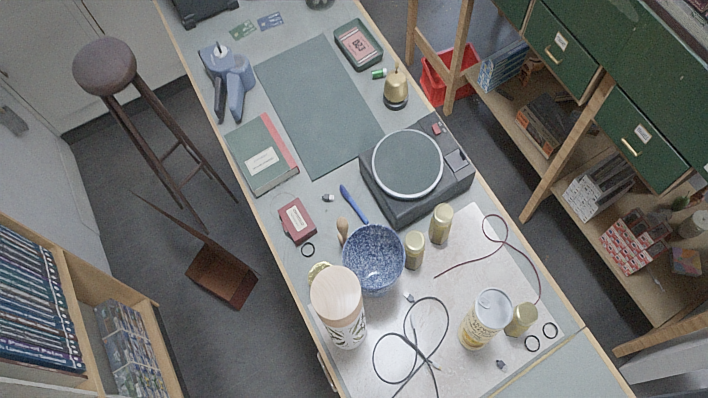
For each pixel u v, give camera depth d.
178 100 1.875
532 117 1.503
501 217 0.591
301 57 0.689
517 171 1.743
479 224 0.588
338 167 0.622
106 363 1.266
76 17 1.433
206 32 0.714
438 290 0.557
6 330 0.785
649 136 0.943
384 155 0.567
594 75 1.013
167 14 0.729
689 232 1.367
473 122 1.826
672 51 0.816
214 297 1.571
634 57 0.892
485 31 1.999
